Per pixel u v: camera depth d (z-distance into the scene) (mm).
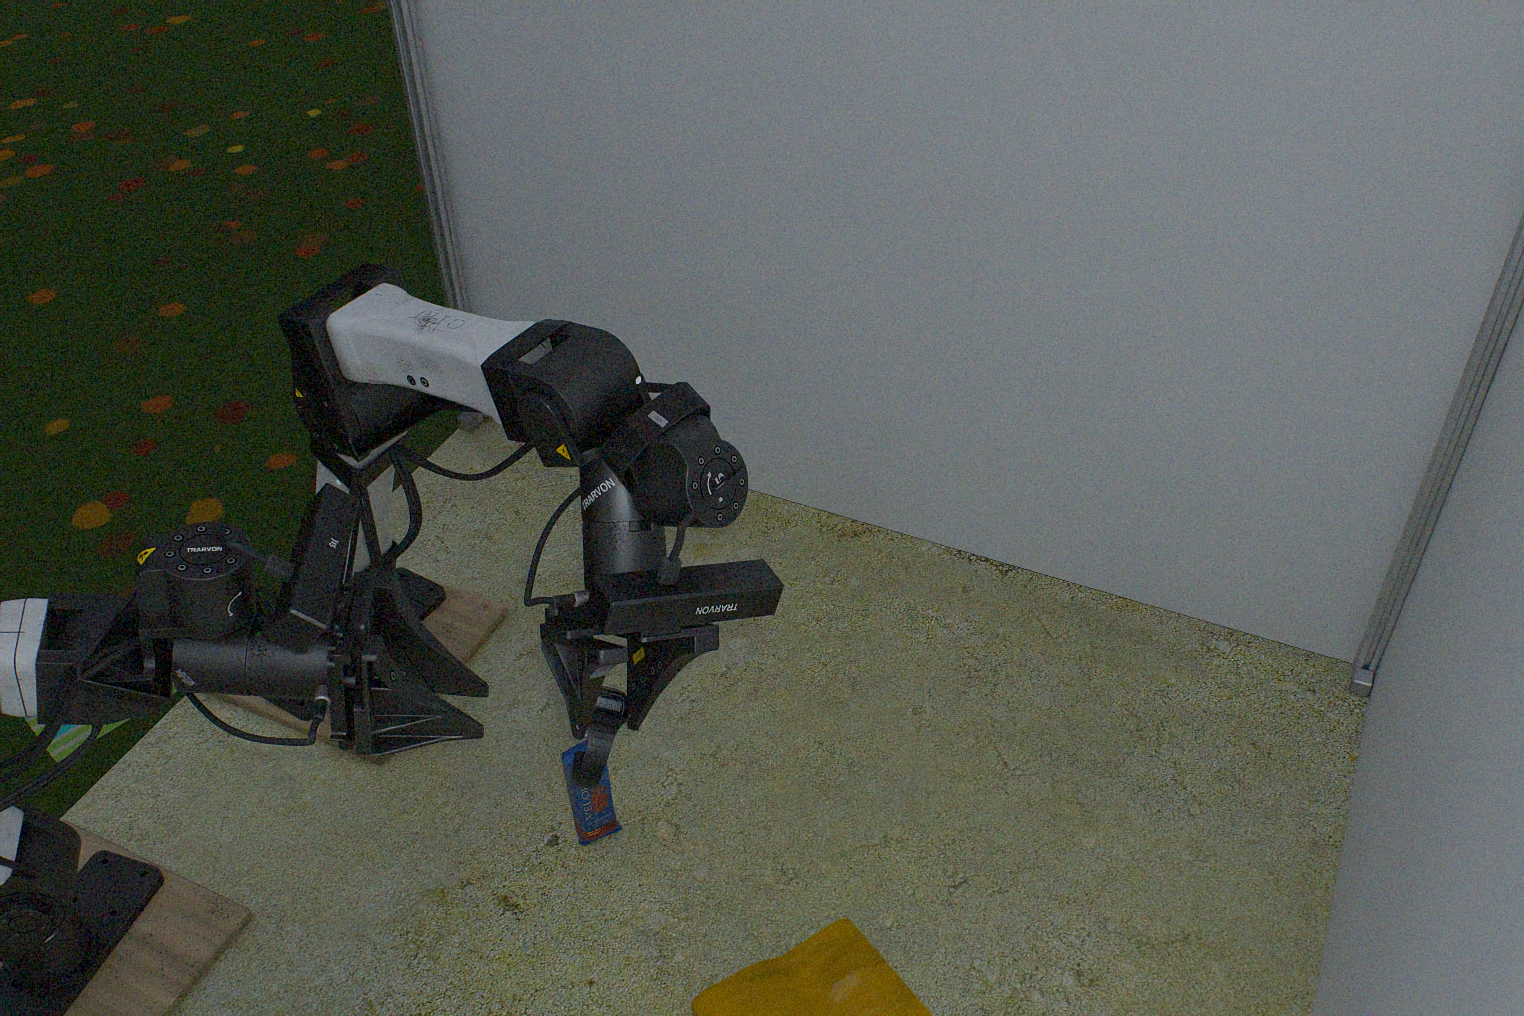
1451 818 744
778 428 1470
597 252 1431
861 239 1278
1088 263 1189
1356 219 1063
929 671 1331
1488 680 752
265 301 3374
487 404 930
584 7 1257
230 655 902
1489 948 582
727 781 1235
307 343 996
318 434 1064
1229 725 1270
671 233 1373
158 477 2855
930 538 1469
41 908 993
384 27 4725
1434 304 1076
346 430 1034
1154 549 1346
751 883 1153
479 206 1466
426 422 2977
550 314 1517
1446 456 1133
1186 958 1089
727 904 1138
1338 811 1193
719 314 1409
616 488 910
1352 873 1059
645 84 1279
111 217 3729
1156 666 1328
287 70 4463
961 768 1240
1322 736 1257
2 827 990
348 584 938
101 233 3662
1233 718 1276
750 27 1195
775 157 1265
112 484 2841
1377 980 820
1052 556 1409
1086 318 1223
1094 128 1113
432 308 980
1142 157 1110
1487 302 1057
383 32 4690
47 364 3188
